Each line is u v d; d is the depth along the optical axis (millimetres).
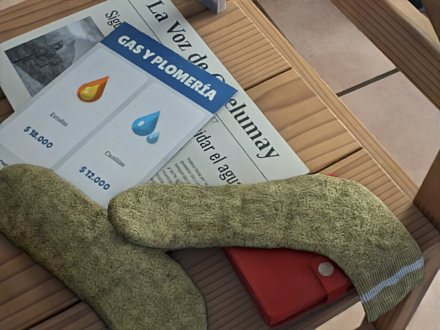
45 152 659
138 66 718
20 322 577
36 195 623
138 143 665
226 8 778
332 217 600
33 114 683
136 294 579
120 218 605
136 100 694
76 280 585
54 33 745
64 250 598
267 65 733
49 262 596
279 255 589
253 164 656
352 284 594
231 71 728
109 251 593
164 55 727
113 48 731
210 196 623
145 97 696
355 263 576
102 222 609
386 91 1302
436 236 623
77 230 604
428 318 1059
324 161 667
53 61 723
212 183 643
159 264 592
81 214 612
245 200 612
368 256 580
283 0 1432
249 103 696
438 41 566
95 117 682
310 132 685
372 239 588
